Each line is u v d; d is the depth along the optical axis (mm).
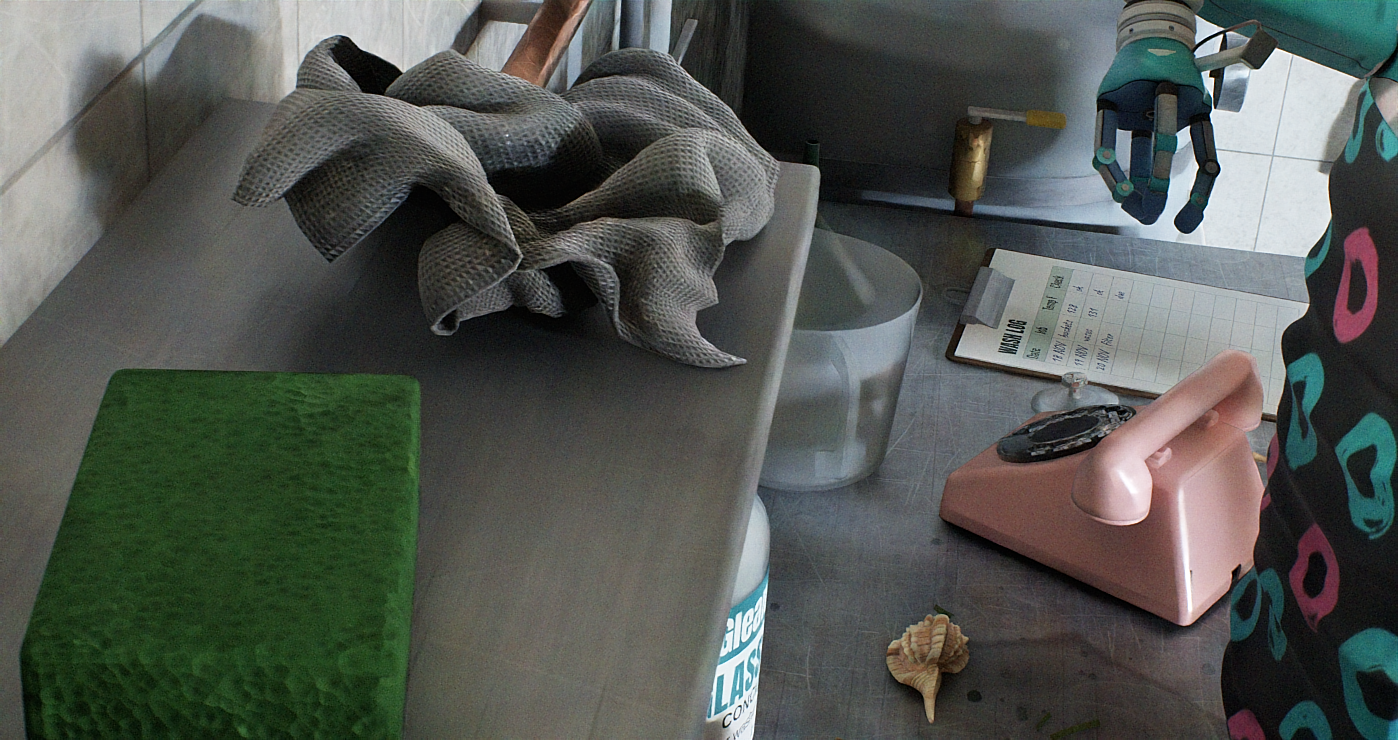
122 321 587
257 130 706
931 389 1772
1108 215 2179
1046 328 1871
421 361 579
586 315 609
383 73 697
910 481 1644
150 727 408
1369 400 1159
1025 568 1551
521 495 525
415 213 659
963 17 2108
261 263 623
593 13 1475
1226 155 2674
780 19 2198
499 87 643
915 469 1660
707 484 535
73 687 404
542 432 552
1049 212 2151
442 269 575
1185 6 1686
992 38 2088
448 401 562
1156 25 1674
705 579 499
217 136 700
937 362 1813
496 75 643
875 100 2128
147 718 407
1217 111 2651
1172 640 1485
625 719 452
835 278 1866
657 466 541
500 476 532
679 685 464
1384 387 1129
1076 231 2062
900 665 1423
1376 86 1245
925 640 1414
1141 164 1696
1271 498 1292
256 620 413
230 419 477
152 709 407
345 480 459
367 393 491
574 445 547
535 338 595
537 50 1042
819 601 1497
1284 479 1284
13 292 574
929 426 1719
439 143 580
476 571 496
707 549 510
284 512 446
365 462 465
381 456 468
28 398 549
